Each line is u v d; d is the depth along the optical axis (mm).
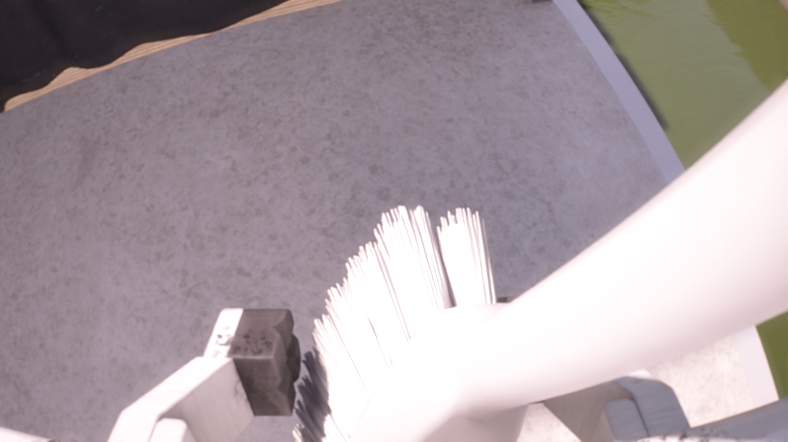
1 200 434
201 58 494
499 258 379
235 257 392
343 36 493
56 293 385
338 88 462
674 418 64
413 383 76
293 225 402
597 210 392
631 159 412
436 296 87
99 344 363
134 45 511
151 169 436
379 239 99
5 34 416
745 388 310
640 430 64
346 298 102
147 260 395
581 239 382
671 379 324
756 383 313
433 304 86
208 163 434
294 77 472
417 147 428
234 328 98
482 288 90
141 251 399
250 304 374
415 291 88
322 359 106
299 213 407
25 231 415
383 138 434
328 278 381
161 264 393
